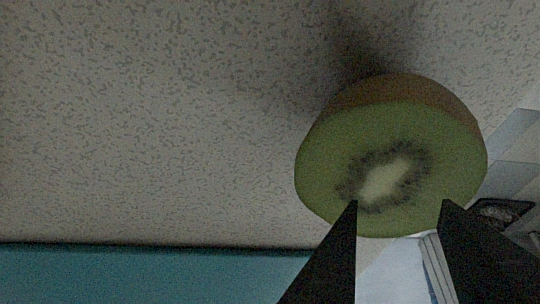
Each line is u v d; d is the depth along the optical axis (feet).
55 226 0.595
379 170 0.369
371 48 0.396
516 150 5.639
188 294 0.804
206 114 0.445
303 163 0.392
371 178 0.379
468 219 0.284
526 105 4.922
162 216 0.599
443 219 0.313
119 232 0.625
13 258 0.626
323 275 0.240
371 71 0.419
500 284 0.232
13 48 0.359
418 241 7.643
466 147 0.328
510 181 6.268
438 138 0.328
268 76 0.412
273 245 0.705
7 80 0.385
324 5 0.355
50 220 0.581
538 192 6.617
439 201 0.378
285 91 0.429
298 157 0.388
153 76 0.398
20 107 0.413
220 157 0.505
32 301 0.763
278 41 0.380
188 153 0.493
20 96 0.402
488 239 0.261
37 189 0.522
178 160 0.502
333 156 0.374
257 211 0.612
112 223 0.602
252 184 0.556
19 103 0.408
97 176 0.512
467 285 0.277
